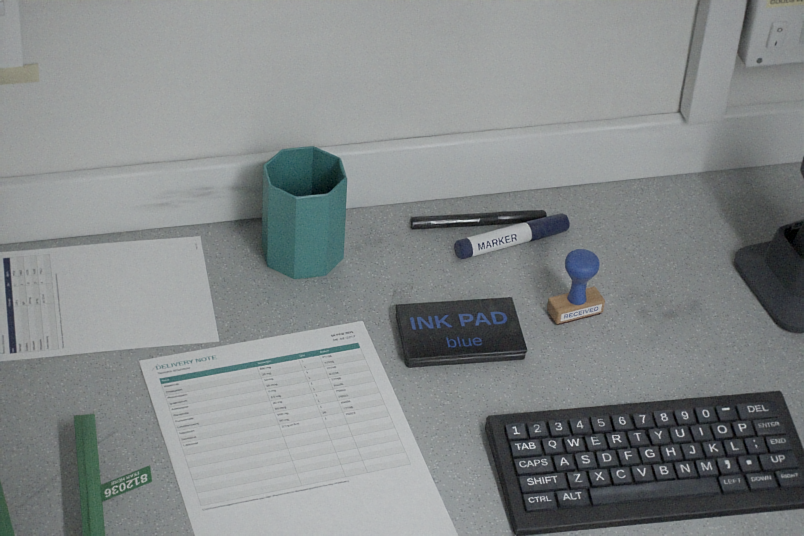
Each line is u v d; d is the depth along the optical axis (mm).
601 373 1844
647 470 1735
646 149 2033
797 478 1740
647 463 1742
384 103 1944
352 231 1974
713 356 1868
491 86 1959
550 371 1842
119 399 1787
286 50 1877
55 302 1875
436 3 1880
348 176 1970
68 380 1802
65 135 1885
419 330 1850
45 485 1707
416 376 1828
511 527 1700
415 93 1944
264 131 1934
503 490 1723
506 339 1847
